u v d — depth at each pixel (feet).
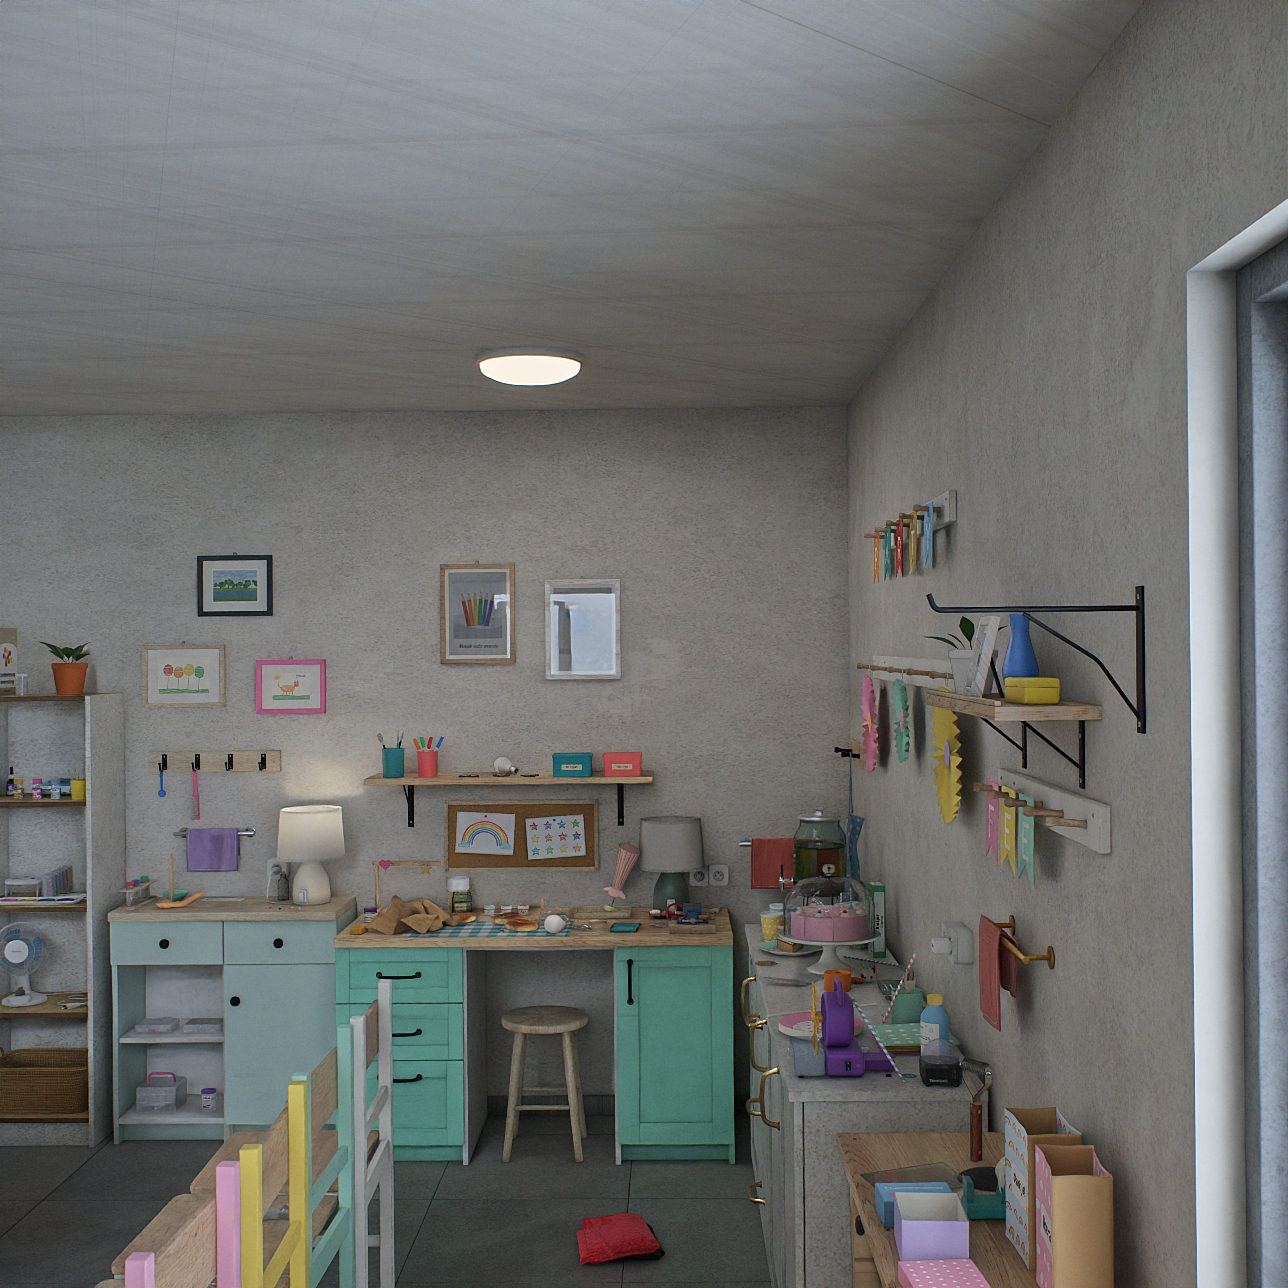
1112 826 7.175
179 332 13.292
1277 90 5.152
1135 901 6.828
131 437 17.937
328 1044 16.810
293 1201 9.668
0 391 16.230
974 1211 7.964
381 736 17.357
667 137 8.300
